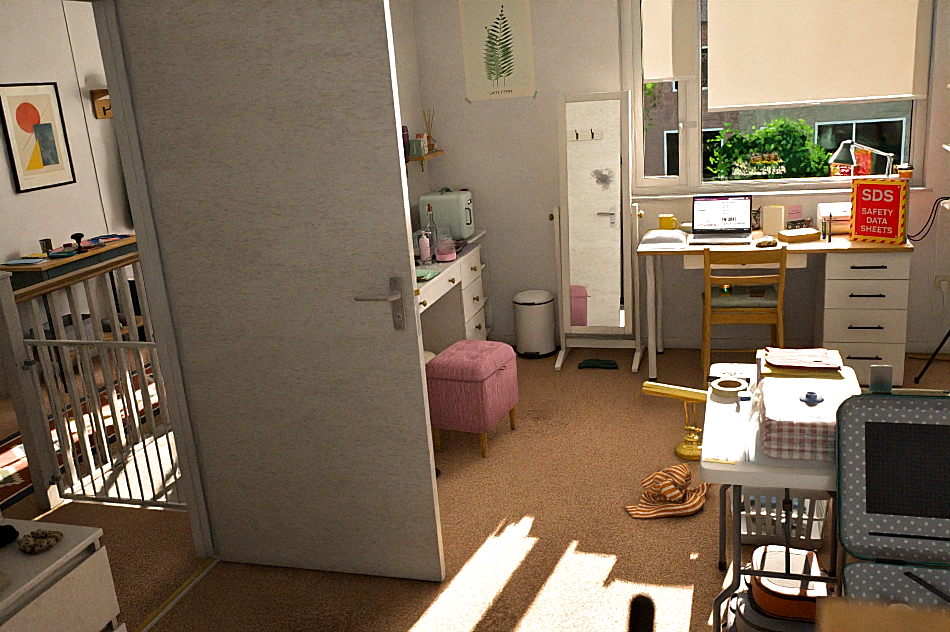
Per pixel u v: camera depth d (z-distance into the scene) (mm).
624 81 4933
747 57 4640
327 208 2688
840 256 4189
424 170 5275
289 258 2776
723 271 4980
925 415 1968
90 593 2022
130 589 3102
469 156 5226
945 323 4711
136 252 4328
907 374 4492
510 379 4067
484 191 5262
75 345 3484
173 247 2886
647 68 4804
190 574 3167
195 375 3013
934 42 4377
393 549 2994
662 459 3768
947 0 4278
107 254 5561
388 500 2941
